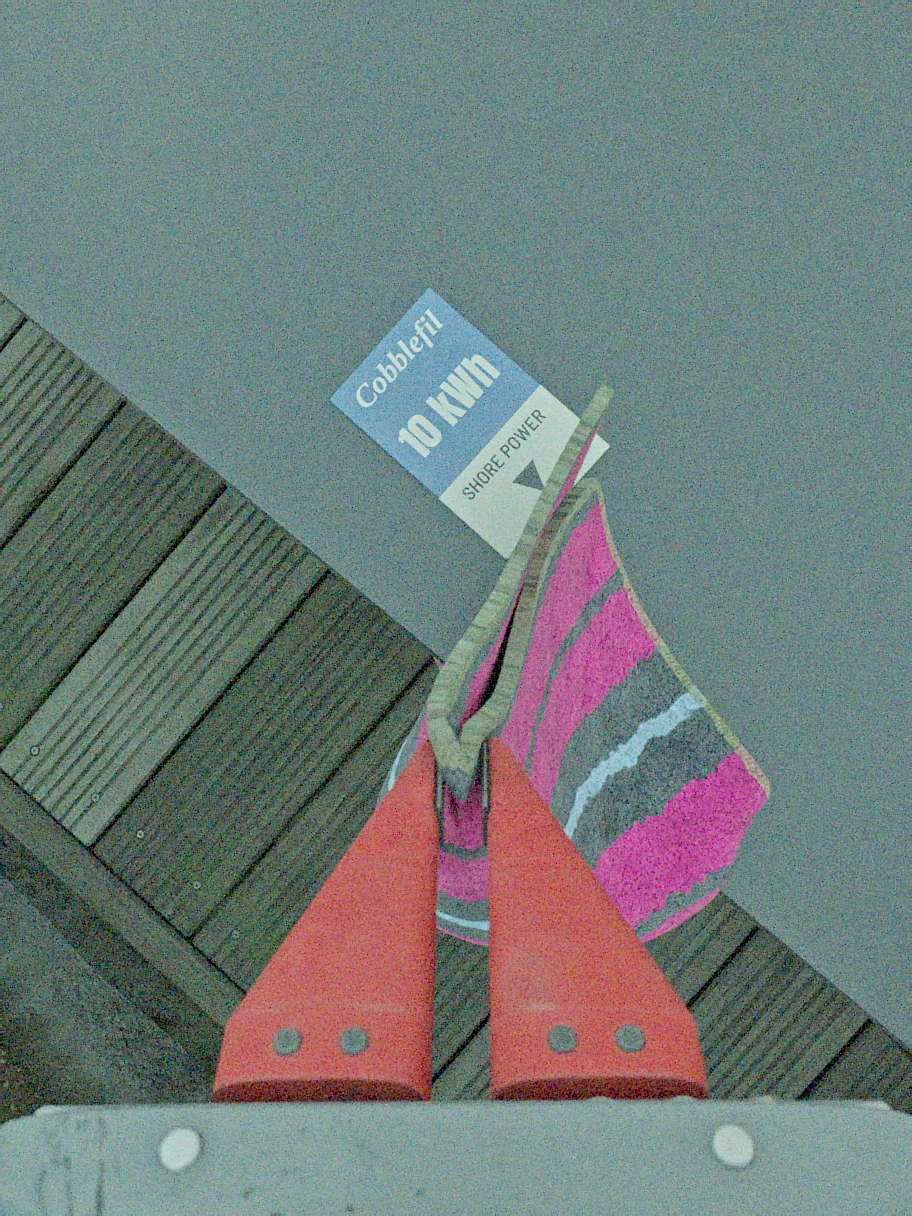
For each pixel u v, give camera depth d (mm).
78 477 1124
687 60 359
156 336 369
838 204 354
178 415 368
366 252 365
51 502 1125
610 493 357
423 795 212
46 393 1128
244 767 1104
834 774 350
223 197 369
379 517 362
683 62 359
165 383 369
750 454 354
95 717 1116
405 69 365
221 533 1112
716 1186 138
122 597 1117
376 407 361
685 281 357
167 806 1108
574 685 326
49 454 1126
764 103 357
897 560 350
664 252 358
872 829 349
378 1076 158
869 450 352
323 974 173
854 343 353
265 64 369
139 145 371
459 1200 137
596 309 359
